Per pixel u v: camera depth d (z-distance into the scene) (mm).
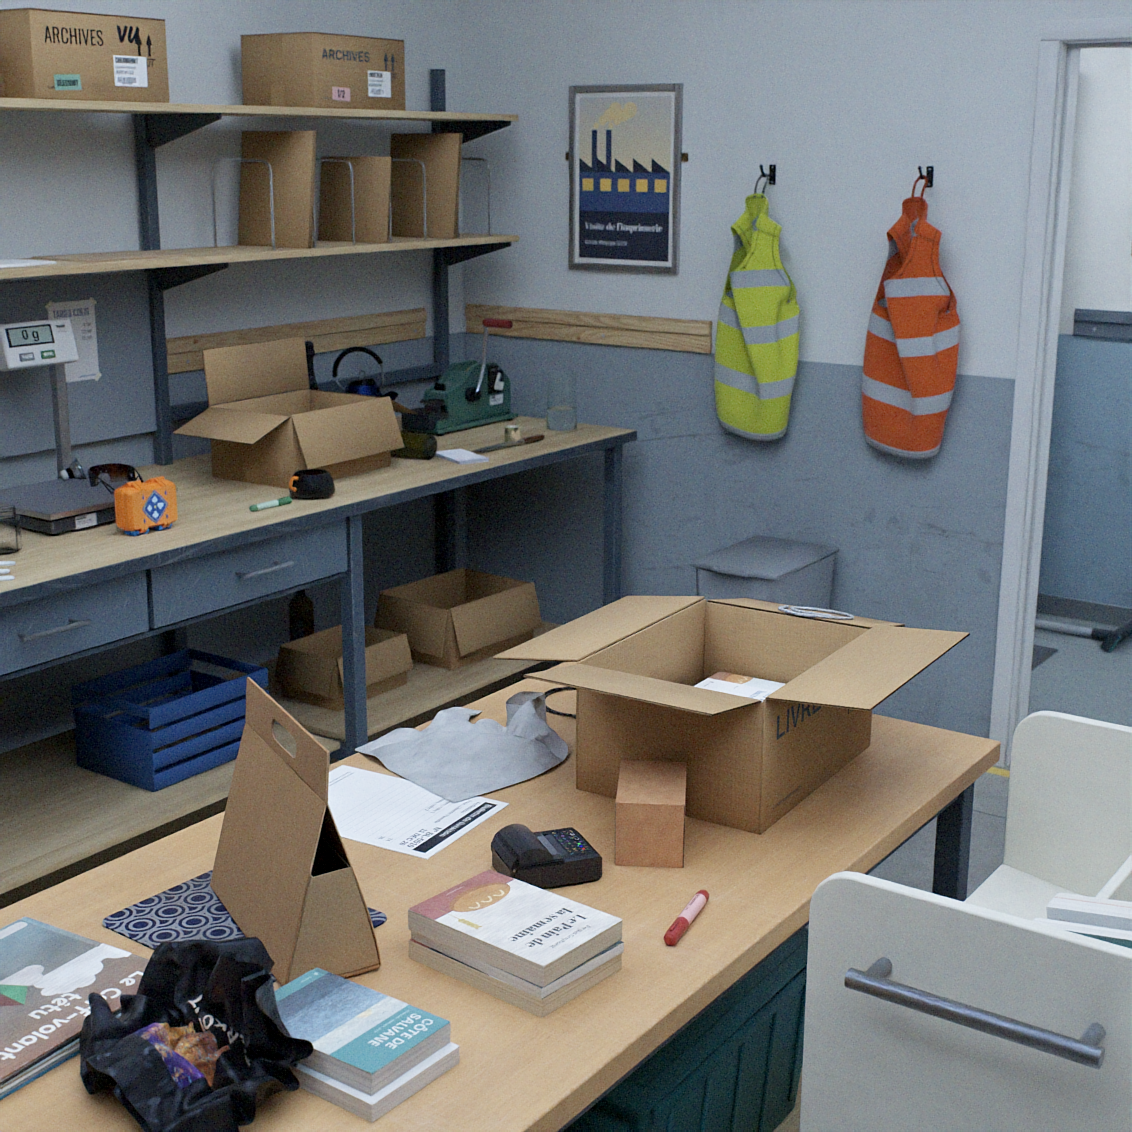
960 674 4748
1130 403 5926
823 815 2249
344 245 4597
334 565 4084
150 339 4412
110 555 3506
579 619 2555
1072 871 2275
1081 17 4176
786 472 4952
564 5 5080
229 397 4354
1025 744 2278
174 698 4349
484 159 5058
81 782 4013
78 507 3690
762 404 4845
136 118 4273
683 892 2014
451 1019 1718
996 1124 1698
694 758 2215
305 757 1791
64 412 4017
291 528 3873
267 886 1844
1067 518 6152
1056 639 5948
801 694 2136
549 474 5489
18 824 3763
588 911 1831
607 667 2363
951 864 2549
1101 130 5792
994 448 4547
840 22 4560
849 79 4578
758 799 2173
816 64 4627
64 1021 1663
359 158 4719
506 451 4728
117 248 4315
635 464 5274
